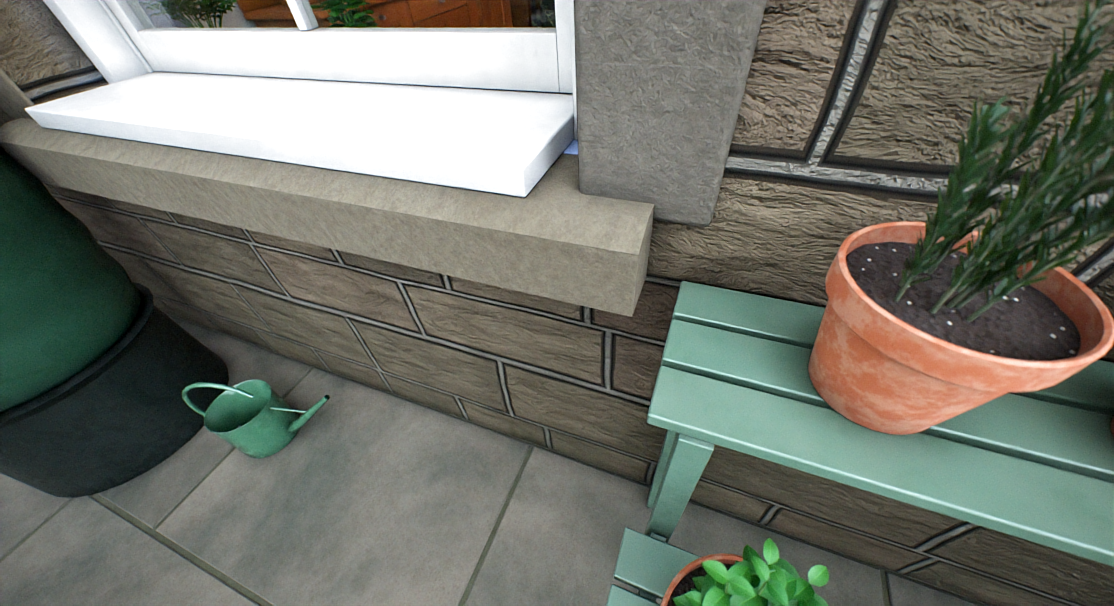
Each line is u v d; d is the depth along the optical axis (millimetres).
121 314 1068
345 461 1161
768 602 348
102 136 794
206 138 666
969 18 289
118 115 750
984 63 301
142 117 730
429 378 1117
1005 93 308
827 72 339
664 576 539
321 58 789
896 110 339
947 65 309
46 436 989
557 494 1054
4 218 831
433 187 545
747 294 494
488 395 1049
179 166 696
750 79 363
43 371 926
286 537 1024
